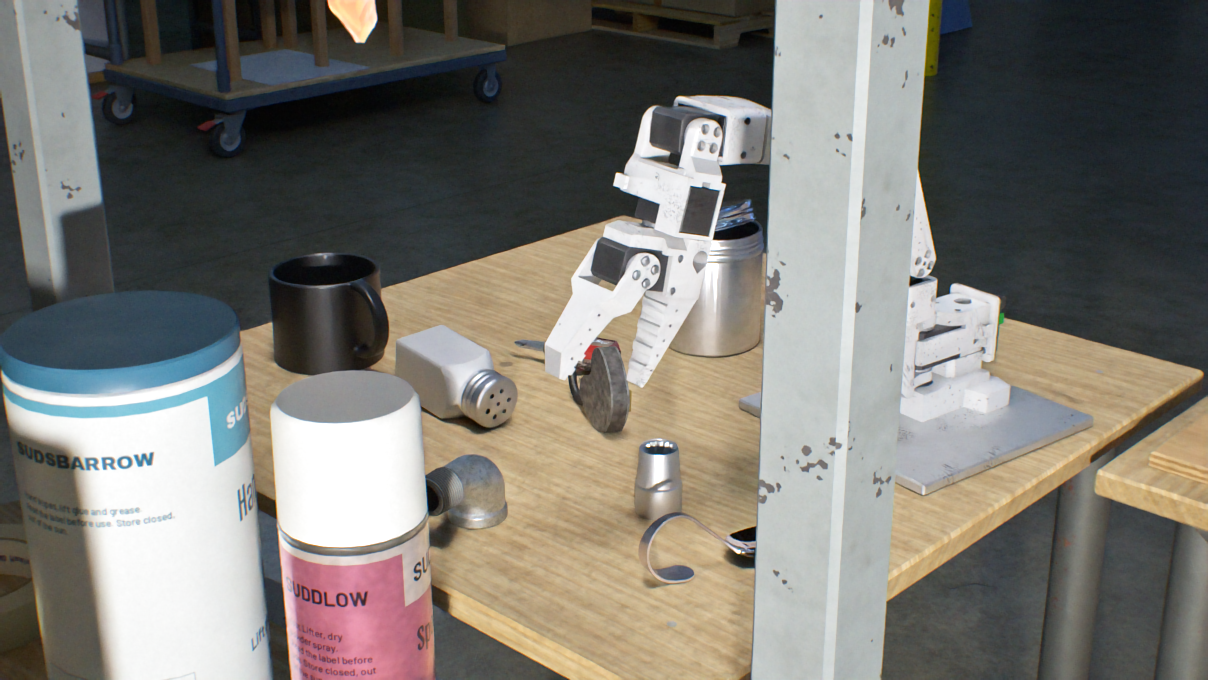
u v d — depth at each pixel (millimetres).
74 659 727
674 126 909
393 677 678
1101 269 3985
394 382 674
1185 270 3981
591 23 7265
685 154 903
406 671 682
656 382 1208
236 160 4988
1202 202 4576
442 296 1394
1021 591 2465
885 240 543
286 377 1215
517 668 2254
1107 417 1149
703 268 943
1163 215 4447
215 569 727
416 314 1350
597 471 1060
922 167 4942
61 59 923
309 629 669
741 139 919
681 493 1000
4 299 3736
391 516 653
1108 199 4602
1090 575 1277
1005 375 1225
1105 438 1121
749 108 924
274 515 1028
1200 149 5178
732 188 4698
